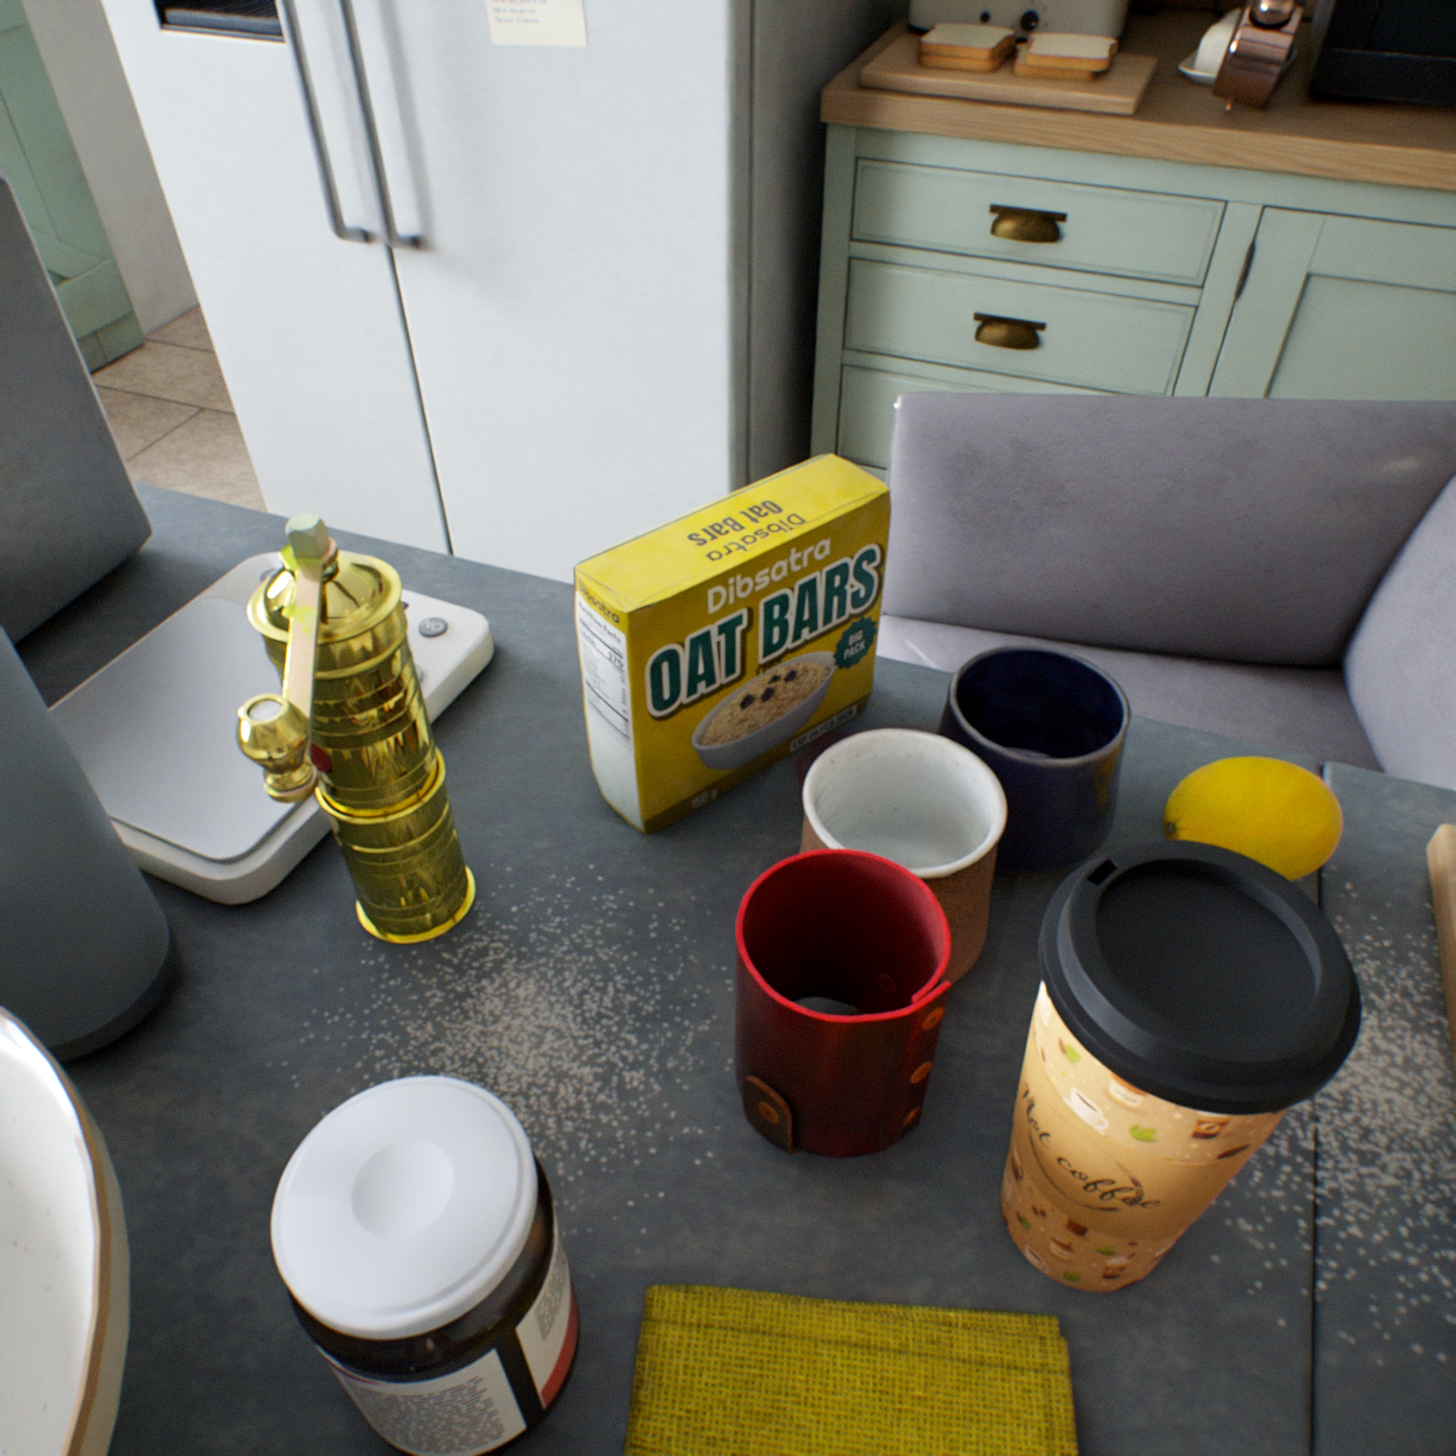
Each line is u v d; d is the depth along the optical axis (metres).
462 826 0.552
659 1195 0.420
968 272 1.566
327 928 0.508
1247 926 0.317
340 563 0.397
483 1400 0.317
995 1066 0.458
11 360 0.590
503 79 1.413
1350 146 1.293
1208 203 1.411
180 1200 0.420
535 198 1.500
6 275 0.576
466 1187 0.298
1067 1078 0.321
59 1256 0.340
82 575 0.664
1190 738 0.594
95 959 0.433
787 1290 0.396
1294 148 1.313
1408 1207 0.416
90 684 0.588
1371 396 1.491
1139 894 0.326
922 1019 0.371
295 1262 0.284
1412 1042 0.465
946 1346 0.376
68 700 0.579
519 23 1.361
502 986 0.486
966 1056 0.461
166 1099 0.449
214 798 0.530
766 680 0.535
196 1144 0.435
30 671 0.636
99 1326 0.265
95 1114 0.444
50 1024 0.436
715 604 0.482
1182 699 1.241
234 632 0.619
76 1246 0.323
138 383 2.850
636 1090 0.451
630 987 0.485
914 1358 0.373
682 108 1.358
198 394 2.807
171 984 0.487
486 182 1.511
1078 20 1.536
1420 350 1.436
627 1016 0.475
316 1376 0.377
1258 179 1.373
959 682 0.512
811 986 0.467
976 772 0.468
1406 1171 0.426
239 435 2.662
